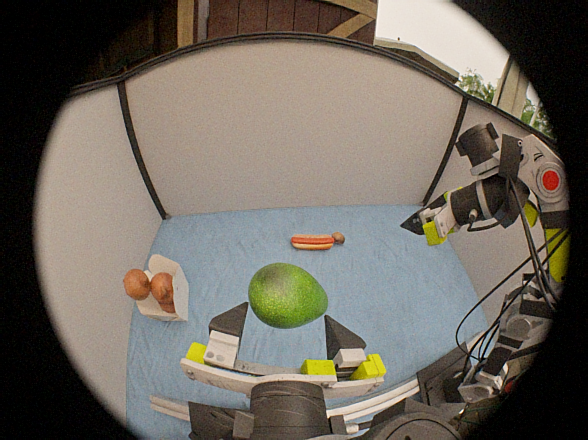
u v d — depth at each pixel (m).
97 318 0.192
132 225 0.416
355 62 0.342
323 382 0.093
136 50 0.468
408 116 0.466
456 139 0.503
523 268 0.240
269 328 0.398
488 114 0.301
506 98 0.476
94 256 0.233
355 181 0.650
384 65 0.342
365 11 0.385
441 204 0.272
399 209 0.740
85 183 0.199
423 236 0.636
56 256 0.109
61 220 0.129
